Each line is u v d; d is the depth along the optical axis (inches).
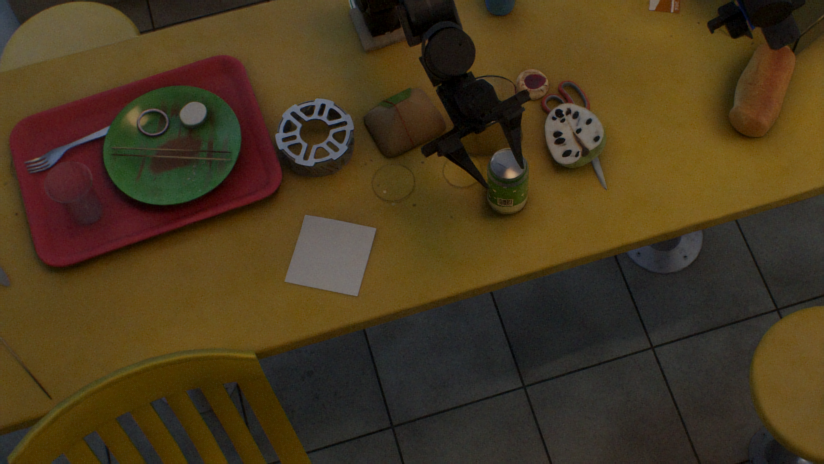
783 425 80.80
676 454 98.20
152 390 68.91
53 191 76.10
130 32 96.48
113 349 71.44
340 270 73.37
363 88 79.38
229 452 99.05
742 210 74.90
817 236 106.81
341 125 78.13
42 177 76.57
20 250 74.52
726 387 100.69
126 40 81.52
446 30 60.46
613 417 99.72
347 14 82.11
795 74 79.17
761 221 107.59
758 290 104.59
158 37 81.57
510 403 100.45
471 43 60.72
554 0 82.28
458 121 63.65
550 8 81.99
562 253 73.67
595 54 80.21
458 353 102.54
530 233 74.33
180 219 74.57
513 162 71.46
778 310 103.71
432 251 73.91
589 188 75.66
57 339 71.80
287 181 76.34
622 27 81.15
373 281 73.08
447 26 61.09
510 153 71.79
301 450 78.00
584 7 81.96
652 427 99.27
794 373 82.53
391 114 76.00
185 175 76.12
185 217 74.73
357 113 78.51
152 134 77.23
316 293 72.80
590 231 74.30
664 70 79.53
